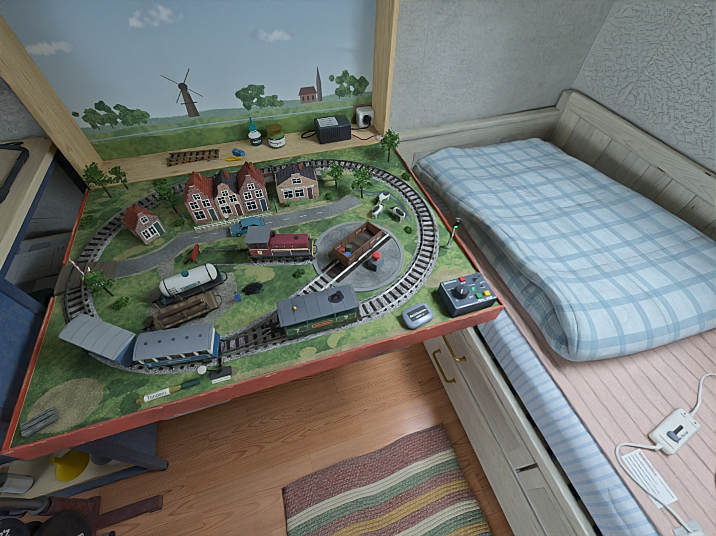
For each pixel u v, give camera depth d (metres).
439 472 1.224
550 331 0.870
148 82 1.004
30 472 1.136
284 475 1.218
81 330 0.641
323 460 1.250
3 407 0.654
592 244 0.976
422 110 1.373
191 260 0.833
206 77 1.041
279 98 1.157
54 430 0.604
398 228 0.947
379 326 0.747
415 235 0.931
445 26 1.149
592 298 0.847
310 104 1.206
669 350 0.905
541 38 1.292
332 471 1.222
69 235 1.227
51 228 1.269
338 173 1.007
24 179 0.876
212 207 0.922
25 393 0.642
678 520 0.664
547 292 0.862
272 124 1.174
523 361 0.902
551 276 0.851
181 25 0.927
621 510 0.695
